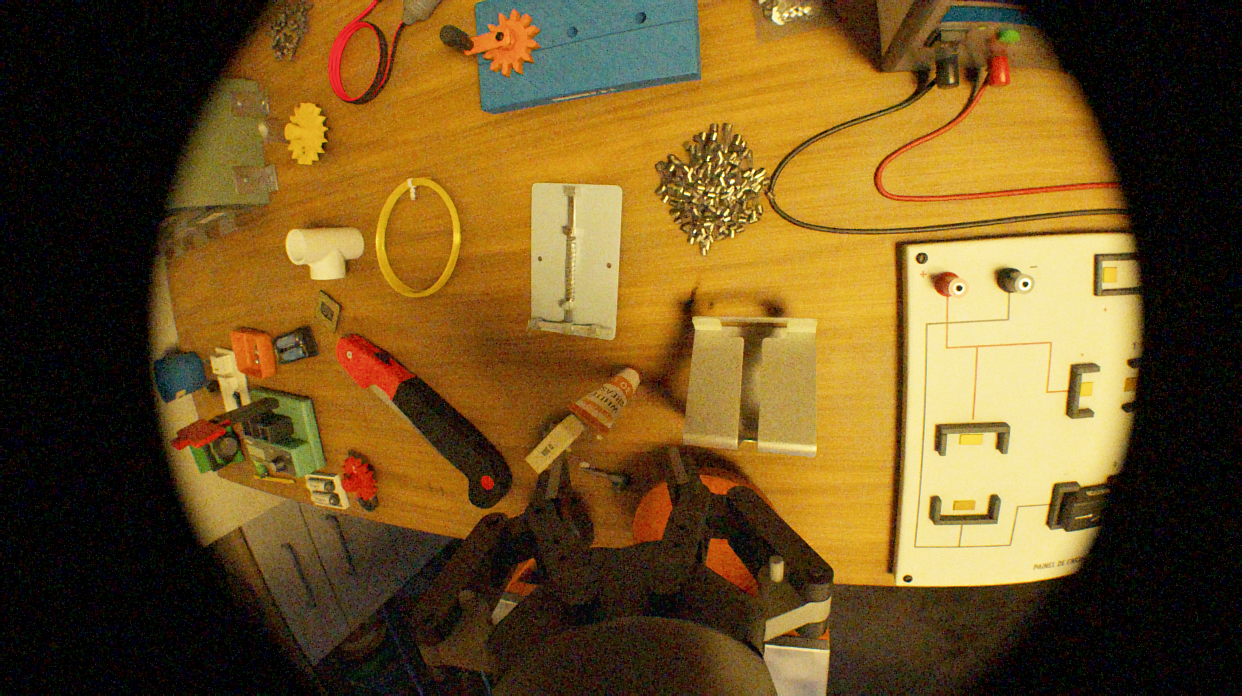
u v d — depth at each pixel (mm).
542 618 123
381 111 387
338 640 1070
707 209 308
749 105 295
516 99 324
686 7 274
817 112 283
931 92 258
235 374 550
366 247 427
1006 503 281
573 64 305
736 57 290
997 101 247
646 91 313
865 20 260
